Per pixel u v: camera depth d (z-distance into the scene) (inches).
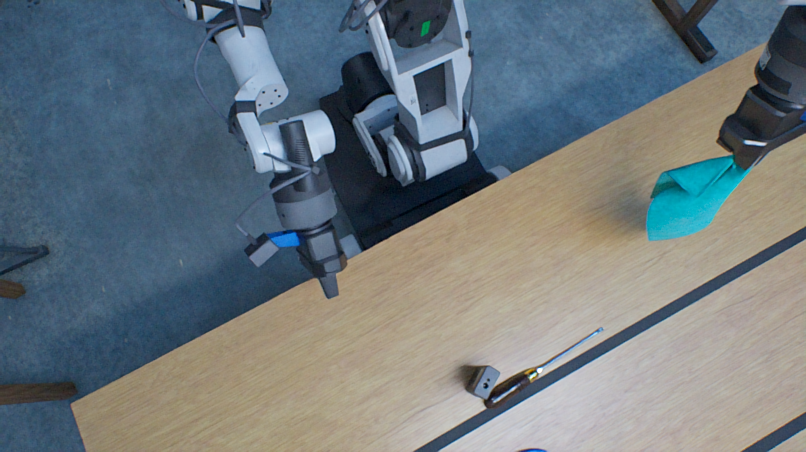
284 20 77.93
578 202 39.93
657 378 36.38
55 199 70.19
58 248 68.34
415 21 34.14
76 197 70.27
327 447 35.16
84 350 64.79
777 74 20.96
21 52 76.34
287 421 35.61
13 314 66.02
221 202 70.07
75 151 72.10
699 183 27.88
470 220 39.54
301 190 28.07
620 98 74.32
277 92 30.12
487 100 74.27
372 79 59.28
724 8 78.36
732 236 39.18
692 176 28.22
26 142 72.46
